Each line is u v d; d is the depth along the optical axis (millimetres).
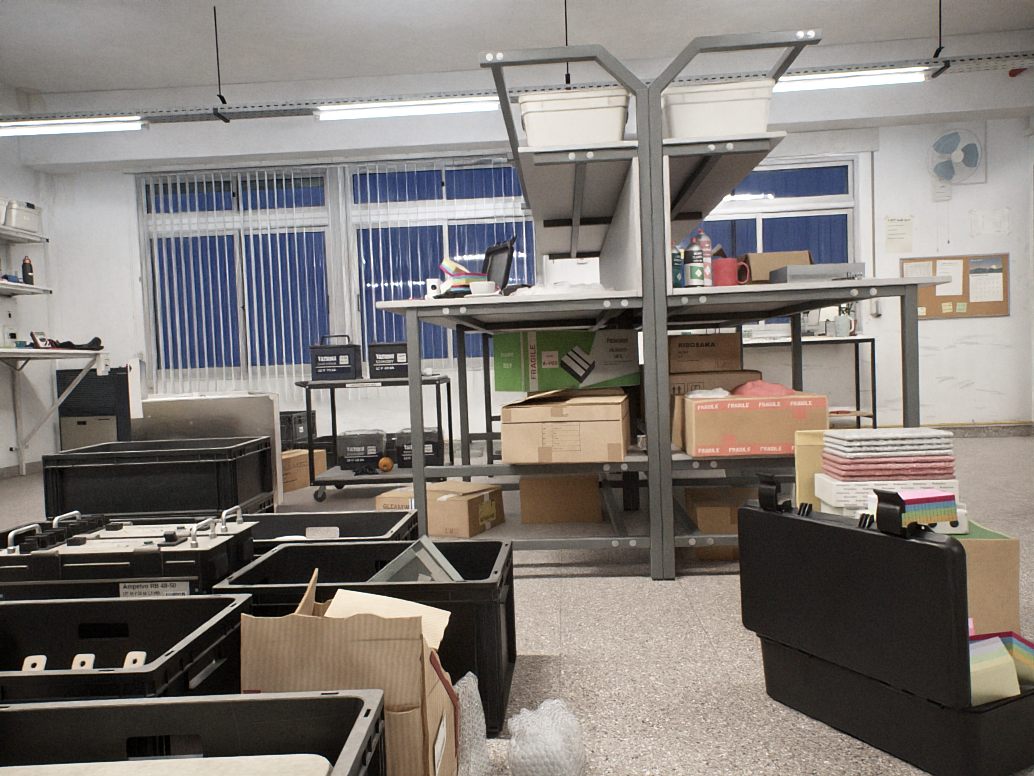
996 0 5594
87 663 1533
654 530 2713
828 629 1547
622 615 2371
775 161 6626
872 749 1537
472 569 2004
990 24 6003
